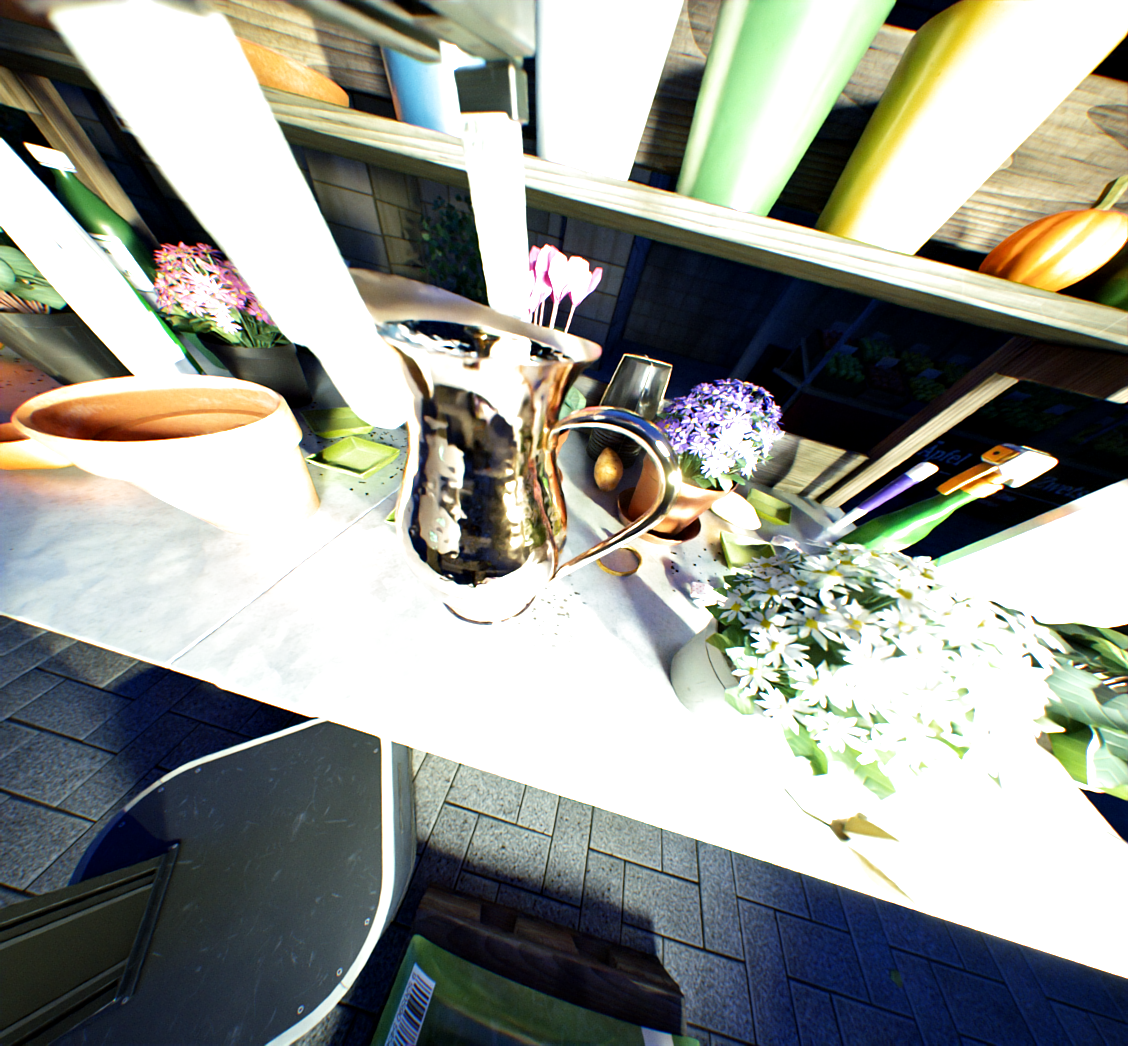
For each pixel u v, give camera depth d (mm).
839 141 295
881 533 400
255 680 202
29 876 559
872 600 136
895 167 232
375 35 78
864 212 253
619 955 598
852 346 2461
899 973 684
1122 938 194
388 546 308
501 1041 421
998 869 208
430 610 265
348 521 321
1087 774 162
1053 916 195
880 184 240
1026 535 263
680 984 616
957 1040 633
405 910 614
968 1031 645
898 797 229
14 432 290
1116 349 281
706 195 264
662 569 365
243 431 210
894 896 104
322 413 448
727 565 396
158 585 235
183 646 209
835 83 216
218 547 269
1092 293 272
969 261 3100
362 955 442
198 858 476
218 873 469
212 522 259
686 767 215
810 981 652
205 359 530
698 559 393
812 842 198
